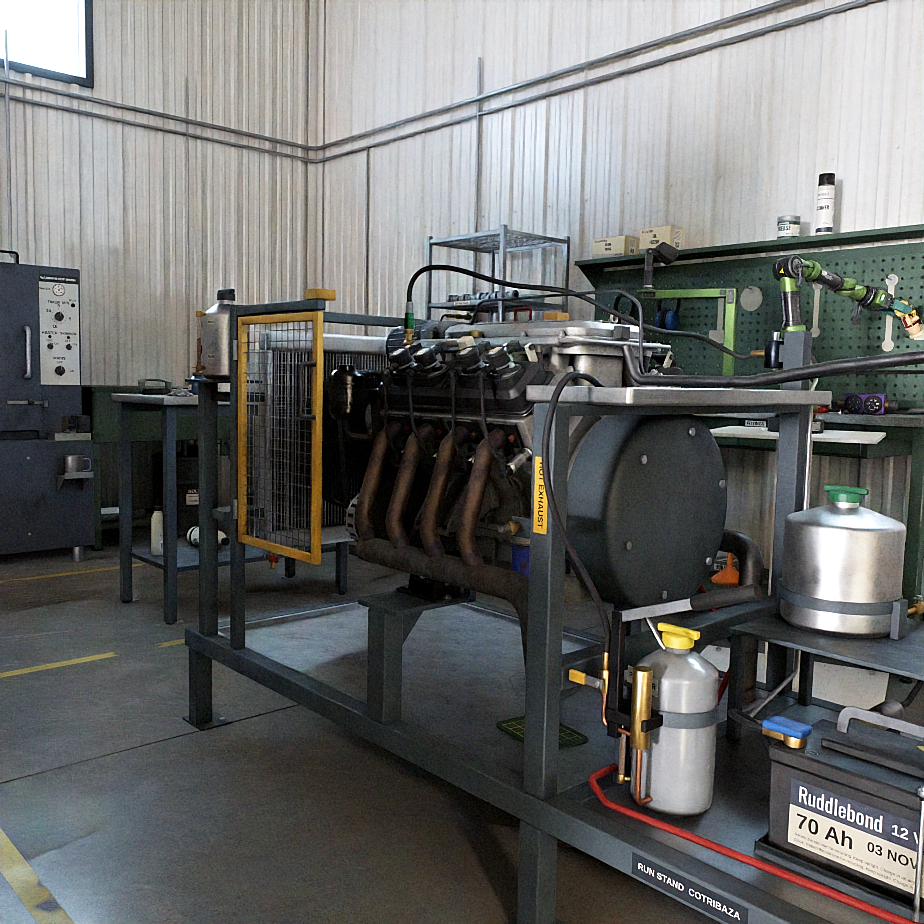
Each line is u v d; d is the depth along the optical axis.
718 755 1.766
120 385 5.594
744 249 3.875
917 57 3.493
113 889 1.730
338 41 6.310
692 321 4.235
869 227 3.661
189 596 4.018
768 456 4.025
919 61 3.493
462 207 5.443
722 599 1.335
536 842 1.561
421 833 1.970
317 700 2.060
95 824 1.977
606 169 4.623
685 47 4.249
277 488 2.502
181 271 5.929
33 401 4.505
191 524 5.466
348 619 2.764
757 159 4.011
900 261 3.529
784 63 3.893
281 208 6.384
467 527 1.741
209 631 2.484
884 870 1.261
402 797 2.137
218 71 5.991
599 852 1.457
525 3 4.986
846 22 3.688
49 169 5.331
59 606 3.798
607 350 1.919
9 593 4.000
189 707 2.557
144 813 2.031
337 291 6.448
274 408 2.474
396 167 5.875
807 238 3.628
